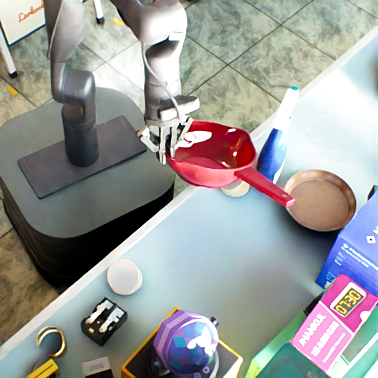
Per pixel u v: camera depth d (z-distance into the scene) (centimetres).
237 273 146.7
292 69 260.0
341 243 130.5
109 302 138.0
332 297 117.5
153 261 146.9
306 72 259.6
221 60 260.1
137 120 201.6
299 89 254.2
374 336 125.6
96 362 123.2
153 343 110.9
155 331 123.5
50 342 134.9
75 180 186.6
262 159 150.6
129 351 135.0
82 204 183.5
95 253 190.8
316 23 276.0
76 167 189.1
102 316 135.0
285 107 139.4
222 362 120.7
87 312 139.1
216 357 118.5
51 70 160.4
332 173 160.7
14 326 193.4
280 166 153.0
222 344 123.0
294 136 169.8
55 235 177.4
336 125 172.9
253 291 144.5
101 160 191.1
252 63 260.3
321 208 157.3
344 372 130.9
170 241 150.1
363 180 163.5
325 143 169.2
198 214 154.6
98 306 135.8
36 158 189.9
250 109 246.8
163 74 127.4
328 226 154.5
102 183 187.8
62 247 182.5
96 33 263.7
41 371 127.5
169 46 127.0
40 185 184.8
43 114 200.4
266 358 121.7
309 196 159.0
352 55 187.9
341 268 136.0
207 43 264.9
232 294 143.7
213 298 142.9
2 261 204.9
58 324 137.2
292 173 163.2
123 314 136.2
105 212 182.5
